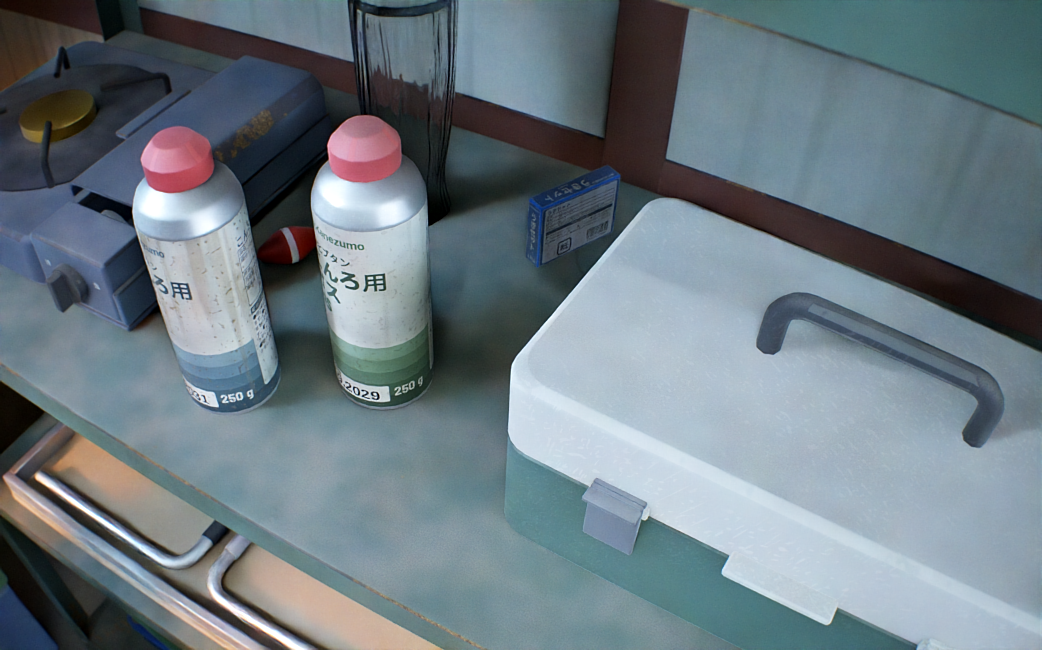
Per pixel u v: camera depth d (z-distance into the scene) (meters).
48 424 1.114
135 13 0.986
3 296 0.683
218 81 0.741
